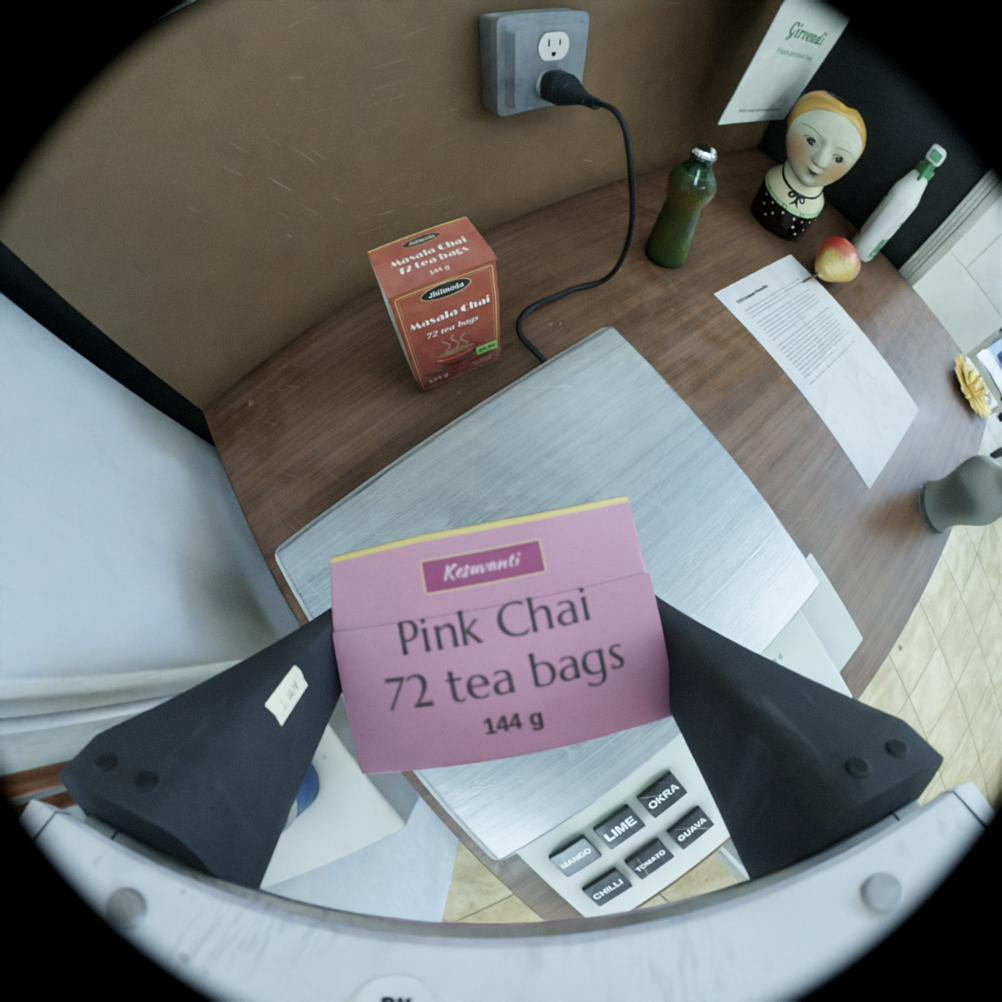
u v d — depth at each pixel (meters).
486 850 0.199
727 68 0.334
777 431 0.376
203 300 0.285
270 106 0.182
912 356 0.417
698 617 0.226
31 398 0.156
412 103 0.247
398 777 0.356
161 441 0.331
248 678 0.069
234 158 0.201
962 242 0.892
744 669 0.072
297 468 0.365
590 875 0.225
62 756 0.153
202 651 0.231
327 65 0.178
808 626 0.276
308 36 0.148
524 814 0.195
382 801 0.301
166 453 0.331
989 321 0.965
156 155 0.155
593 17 0.222
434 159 0.315
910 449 0.374
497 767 0.203
